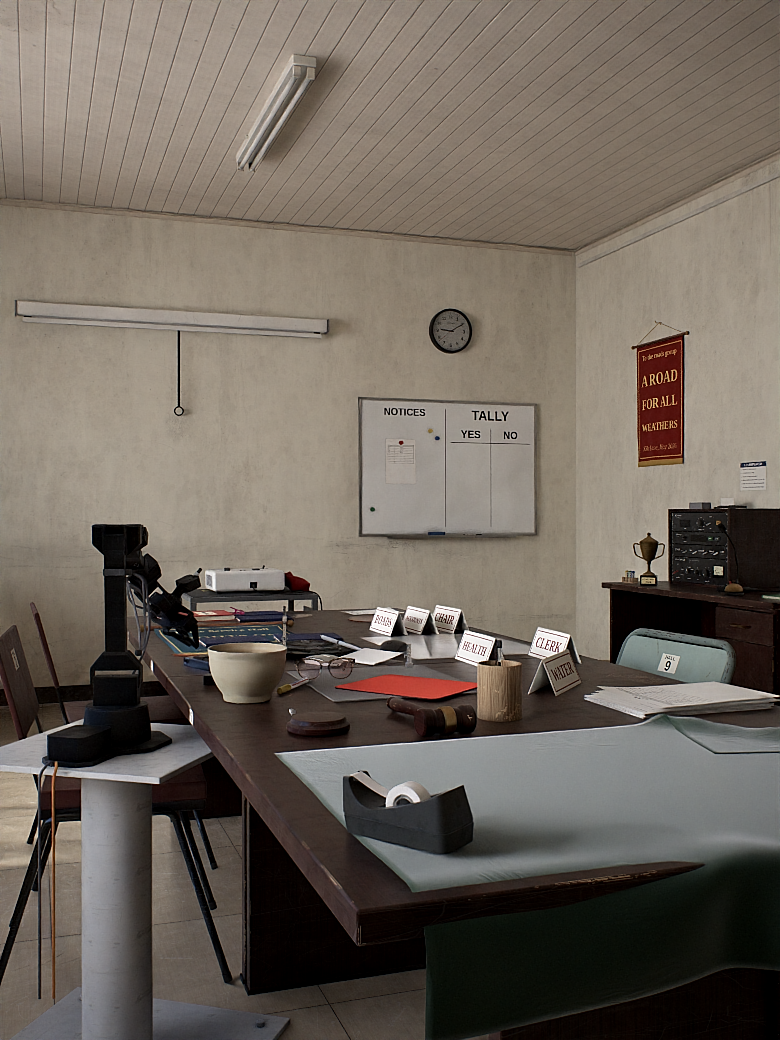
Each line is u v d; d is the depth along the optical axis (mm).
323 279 6724
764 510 5216
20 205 6116
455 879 1062
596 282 7055
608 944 1061
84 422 6237
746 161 5469
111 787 2031
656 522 6376
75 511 6219
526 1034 1122
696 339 5989
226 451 6516
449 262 7012
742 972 1214
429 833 1135
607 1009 1155
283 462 6635
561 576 7282
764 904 1121
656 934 1076
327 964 2478
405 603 6902
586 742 1706
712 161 5469
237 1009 2348
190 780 2495
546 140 5160
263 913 2428
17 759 1972
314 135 5087
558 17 3879
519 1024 1043
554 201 6169
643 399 6490
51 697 6164
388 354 6868
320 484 6714
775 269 5349
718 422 5797
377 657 2648
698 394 5971
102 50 4149
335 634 3142
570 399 7309
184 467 6430
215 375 6494
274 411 6616
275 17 3876
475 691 2182
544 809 1319
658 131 5039
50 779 2505
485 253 7099
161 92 4564
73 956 2630
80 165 5518
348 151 5313
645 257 6488
